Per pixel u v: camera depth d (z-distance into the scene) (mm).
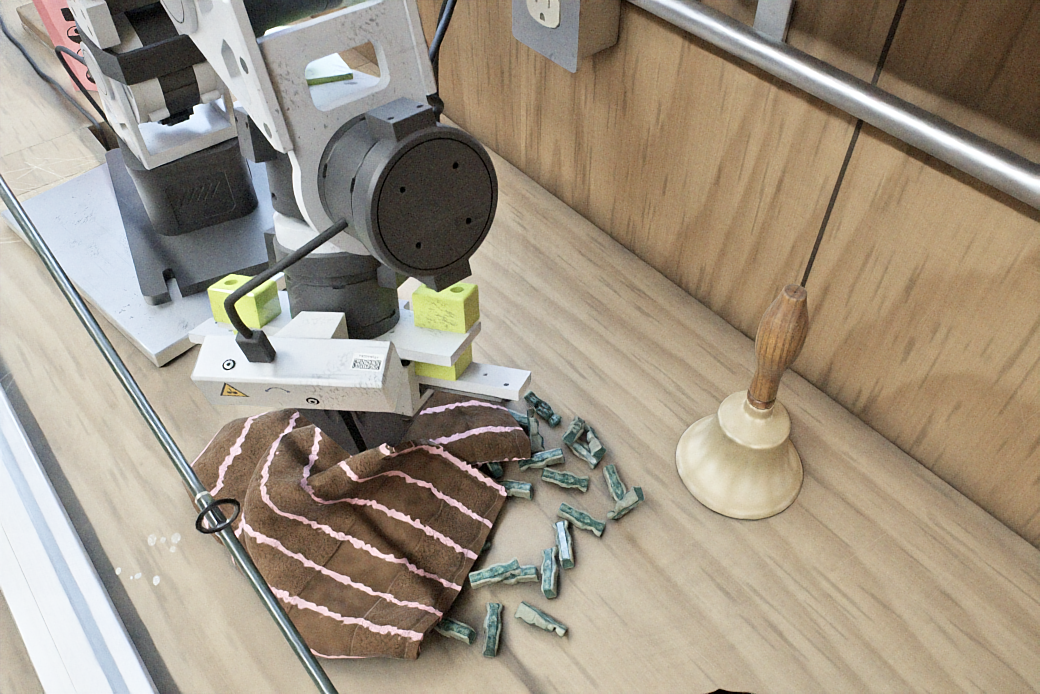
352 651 429
